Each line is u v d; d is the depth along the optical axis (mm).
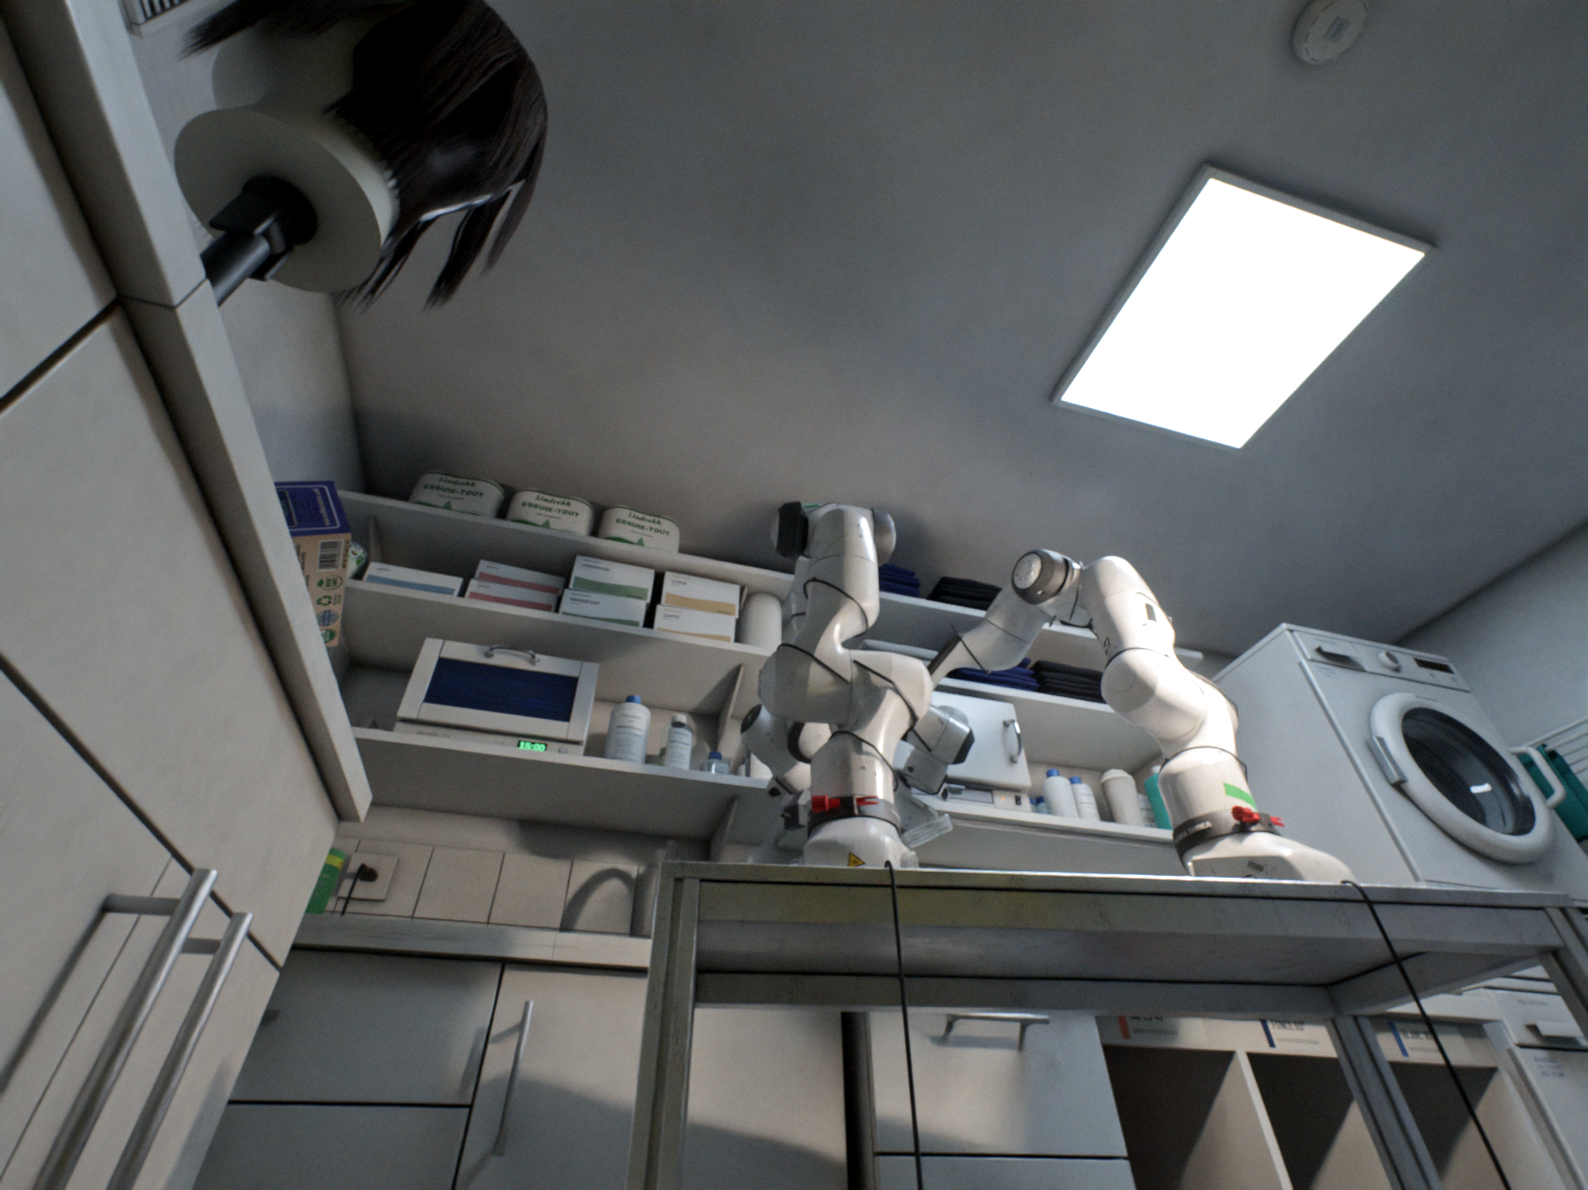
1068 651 2254
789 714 1062
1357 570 2459
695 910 694
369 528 1814
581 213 1577
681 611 1884
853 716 1057
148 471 370
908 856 854
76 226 300
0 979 337
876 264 1665
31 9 253
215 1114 598
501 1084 993
